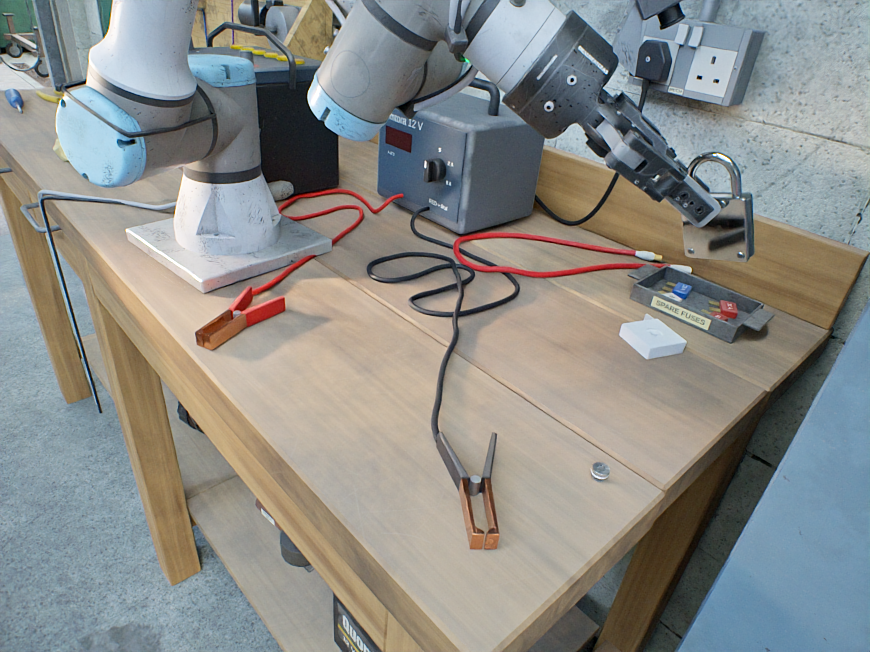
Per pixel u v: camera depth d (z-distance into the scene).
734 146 0.761
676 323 0.684
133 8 0.466
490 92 0.798
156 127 0.529
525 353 0.602
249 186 0.683
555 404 0.534
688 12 0.750
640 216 0.838
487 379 0.558
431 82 0.485
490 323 0.647
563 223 0.921
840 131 0.669
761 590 0.415
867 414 0.329
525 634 0.357
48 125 1.157
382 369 0.557
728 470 0.812
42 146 1.041
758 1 0.688
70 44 2.608
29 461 1.550
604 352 0.617
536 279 0.750
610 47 0.391
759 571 0.412
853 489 0.347
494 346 0.608
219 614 1.243
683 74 0.737
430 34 0.400
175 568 1.267
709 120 0.774
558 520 0.420
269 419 0.484
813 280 0.696
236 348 0.565
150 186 0.913
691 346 0.643
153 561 1.335
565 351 0.612
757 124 0.733
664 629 1.118
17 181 1.196
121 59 0.490
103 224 0.779
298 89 0.840
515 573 0.380
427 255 0.774
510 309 0.678
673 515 0.881
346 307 0.649
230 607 1.259
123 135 0.508
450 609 0.354
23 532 1.365
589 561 0.393
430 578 0.371
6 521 1.385
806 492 0.369
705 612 0.459
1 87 5.177
